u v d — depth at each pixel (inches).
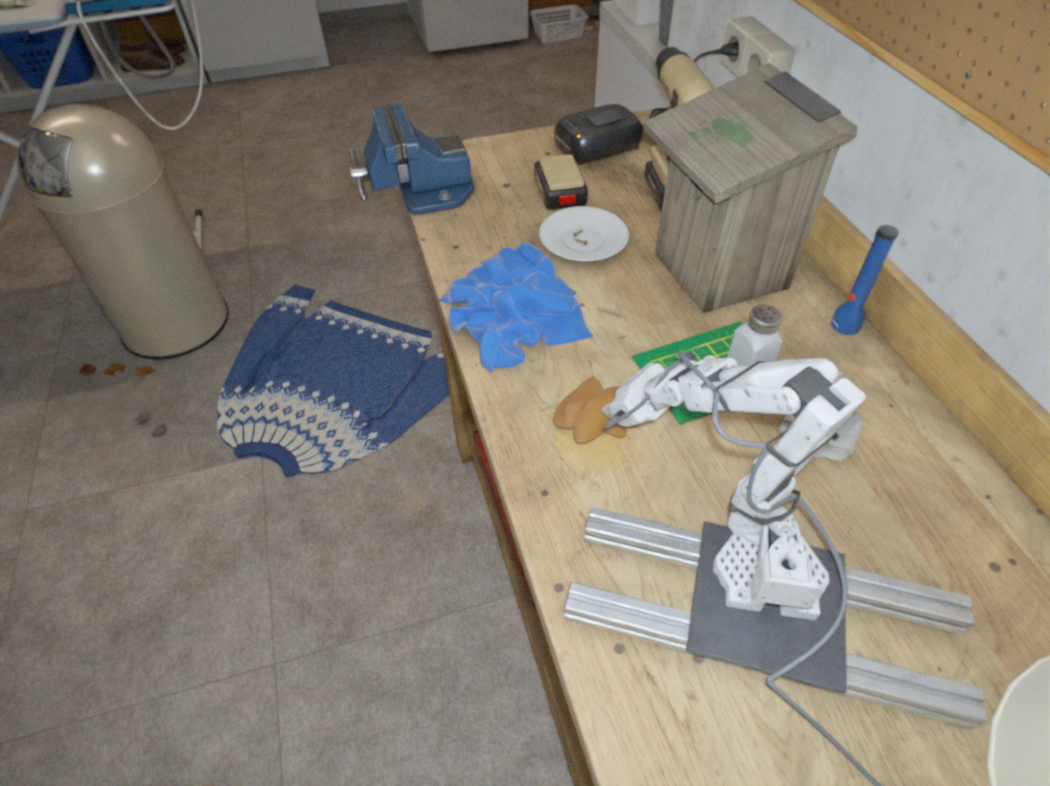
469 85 136.41
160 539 71.28
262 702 60.63
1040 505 31.57
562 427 34.24
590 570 29.97
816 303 40.98
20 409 83.02
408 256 101.34
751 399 23.16
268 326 91.32
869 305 39.45
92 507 73.90
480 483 75.29
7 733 59.23
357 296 95.68
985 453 33.74
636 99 67.60
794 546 25.86
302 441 78.85
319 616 65.69
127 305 81.40
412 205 47.11
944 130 33.35
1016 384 31.93
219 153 120.86
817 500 32.12
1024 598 28.89
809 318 40.14
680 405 35.80
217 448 78.85
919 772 24.70
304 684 61.58
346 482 75.59
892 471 33.12
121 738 58.85
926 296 35.96
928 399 36.03
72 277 99.20
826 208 41.20
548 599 29.13
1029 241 30.43
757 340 35.04
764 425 35.04
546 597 29.19
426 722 59.38
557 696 52.38
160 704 60.62
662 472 33.25
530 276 40.65
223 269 99.89
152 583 68.10
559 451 34.14
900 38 33.49
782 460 22.87
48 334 91.47
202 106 132.15
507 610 65.83
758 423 35.13
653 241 45.08
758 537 28.11
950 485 32.57
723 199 33.53
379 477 75.96
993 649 27.52
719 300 40.23
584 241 44.36
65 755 58.03
